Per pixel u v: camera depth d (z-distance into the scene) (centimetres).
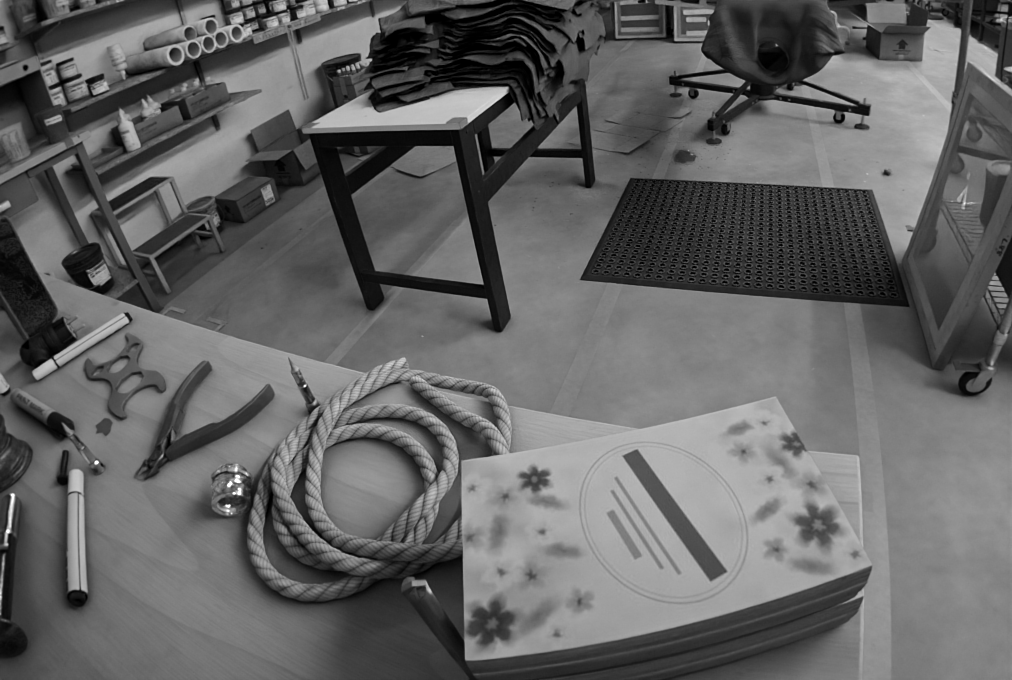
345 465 37.8
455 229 259.1
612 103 396.2
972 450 115.2
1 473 35.0
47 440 40.7
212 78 306.1
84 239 228.4
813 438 131.2
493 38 187.6
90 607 26.5
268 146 343.4
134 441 40.7
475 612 20.4
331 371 47.3
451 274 225.6
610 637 18.9
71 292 66.5
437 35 190.9
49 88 201.5
